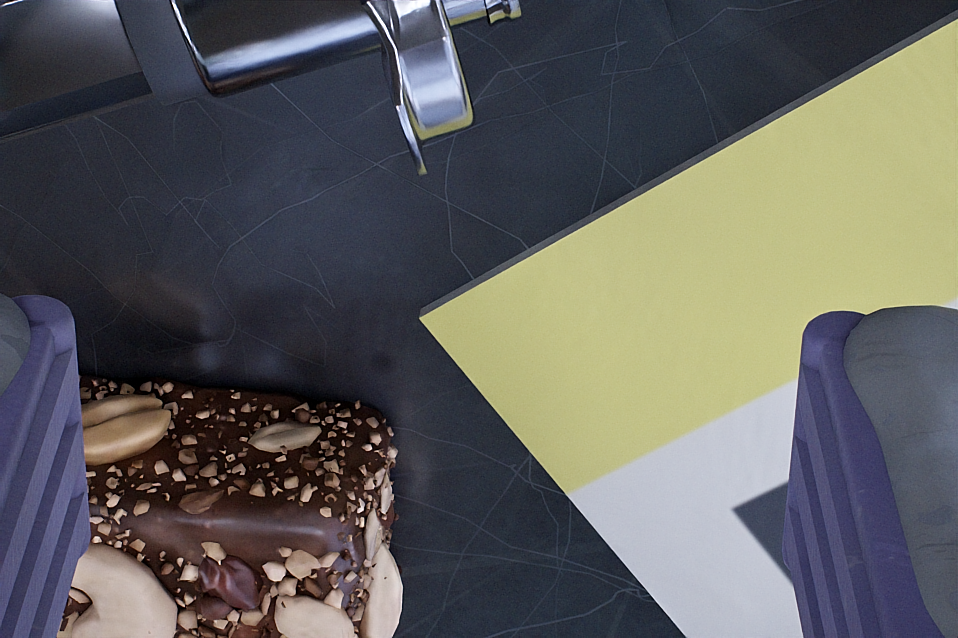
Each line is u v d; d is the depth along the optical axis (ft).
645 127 0.765
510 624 0.885
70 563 0.435
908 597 0.367
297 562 0.794
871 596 0.375
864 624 0.371
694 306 0.791
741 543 0.837
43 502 0.417
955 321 0.425
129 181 0.795
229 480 0.801
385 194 0.788
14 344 0.416
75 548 0.439
